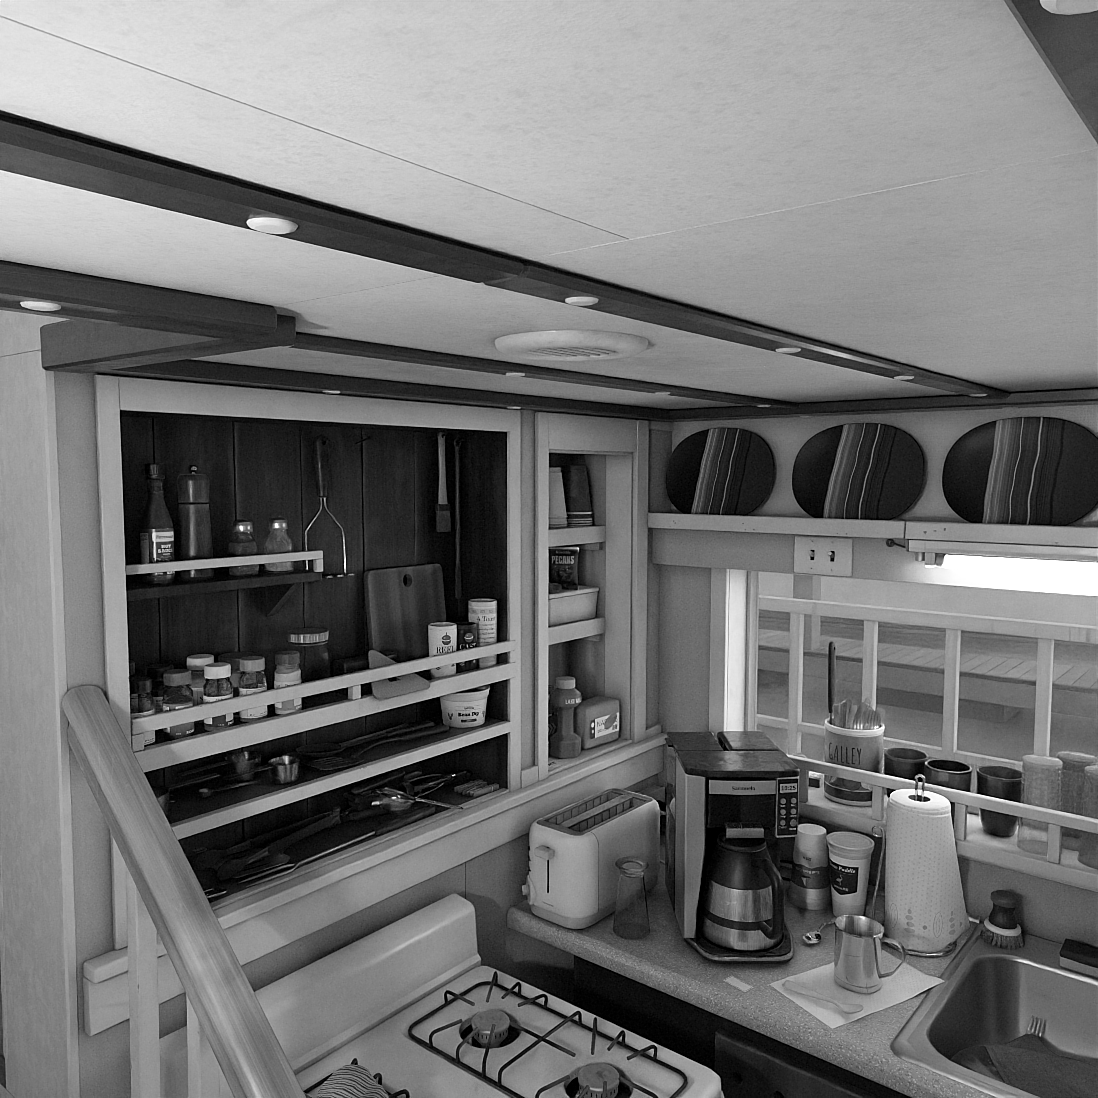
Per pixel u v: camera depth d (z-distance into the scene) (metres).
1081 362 1.321
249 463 1.598
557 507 2.197
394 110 0.406
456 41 0.341
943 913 1.799
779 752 1.881
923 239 0.627
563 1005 1.619
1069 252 0.666
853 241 0.632
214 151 0.459
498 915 1.953
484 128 0.426
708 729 2.314
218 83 0.379
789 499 2.194
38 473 1.230
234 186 0.499
